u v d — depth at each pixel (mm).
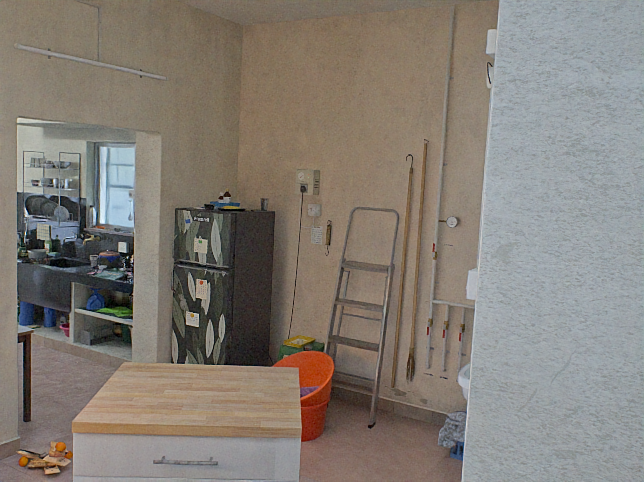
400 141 4520
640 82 1595
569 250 1711
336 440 4158
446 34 4292
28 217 6847
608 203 1653
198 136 4845
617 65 1620
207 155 4958
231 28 5057
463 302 4356
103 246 6244
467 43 4221
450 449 4109
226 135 5136
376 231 4668
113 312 5578
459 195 4320
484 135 4203
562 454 1757
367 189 4684
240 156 5282
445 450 4090
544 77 1715
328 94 4802
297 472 2108
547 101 1715
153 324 4677
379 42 4553
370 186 4669
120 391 2326
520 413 1810
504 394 1831
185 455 2080
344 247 4708
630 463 1667
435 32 4331
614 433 1683
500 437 1845
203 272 4508
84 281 5522
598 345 1689
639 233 1620
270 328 5240
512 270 1795
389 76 4531
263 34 5078
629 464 1668
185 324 4634
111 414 2109
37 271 5862
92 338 5662
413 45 4420
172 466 2081
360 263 4681
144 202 4641
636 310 1635
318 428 4160
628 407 1661
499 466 1853
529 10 1724
